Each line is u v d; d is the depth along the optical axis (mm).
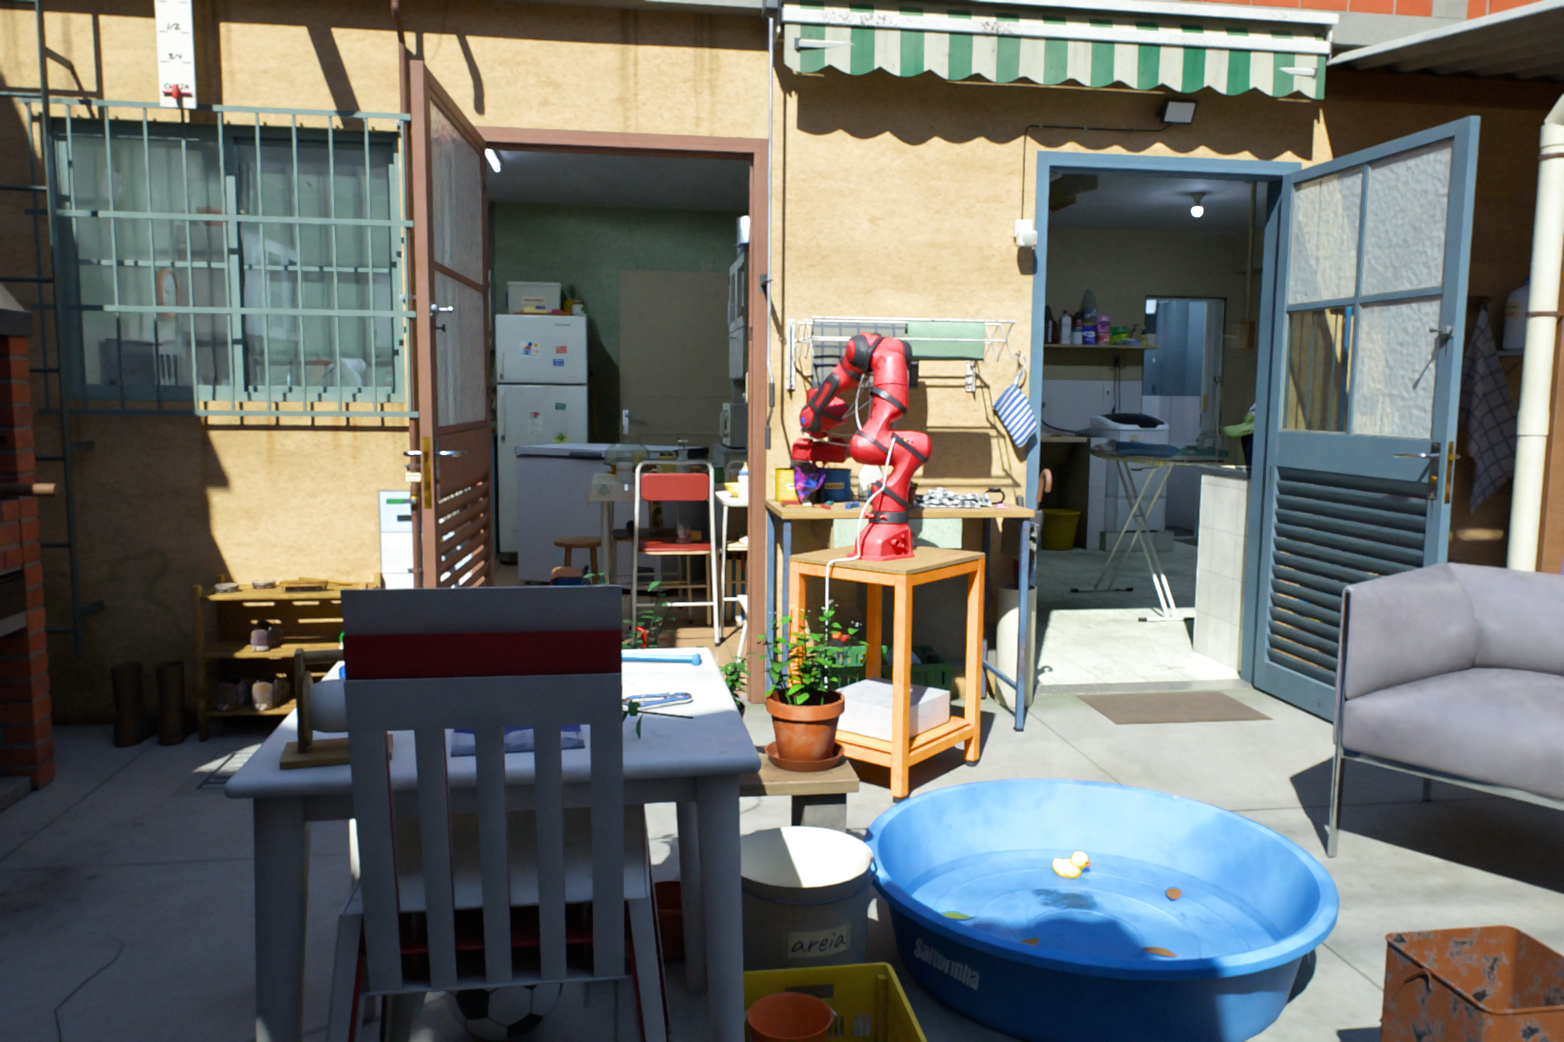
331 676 1987
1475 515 4789
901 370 3509
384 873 1413
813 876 2357
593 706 1387
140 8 3817
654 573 6232
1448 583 3162
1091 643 5535
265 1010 1511
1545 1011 1624
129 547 4003
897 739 3325
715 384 8376
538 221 8197
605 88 4070
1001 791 2886
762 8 4016
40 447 3924
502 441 7648
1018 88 4292
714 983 1618
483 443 3952
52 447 3930
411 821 1750
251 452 4027
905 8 4076
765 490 4315
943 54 4081
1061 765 3712
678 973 2360
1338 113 4496
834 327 4088
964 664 4474
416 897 1489
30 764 3362
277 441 4036
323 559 4107
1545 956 1805
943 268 4328
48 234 3853
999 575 4501
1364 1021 2206
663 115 4108
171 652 4065
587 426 7729
